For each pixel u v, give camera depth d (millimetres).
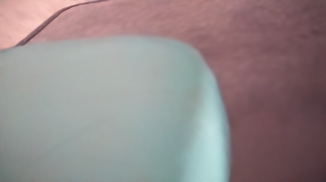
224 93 68
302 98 62
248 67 75
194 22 100
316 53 75
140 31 101
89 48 50
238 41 86
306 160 51
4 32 197
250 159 53
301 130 56
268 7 100
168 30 98
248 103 64
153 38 50
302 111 60
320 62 72
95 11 123
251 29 90
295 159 51
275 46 81
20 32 199
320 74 68
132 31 102
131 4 123
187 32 94
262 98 65
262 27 90
